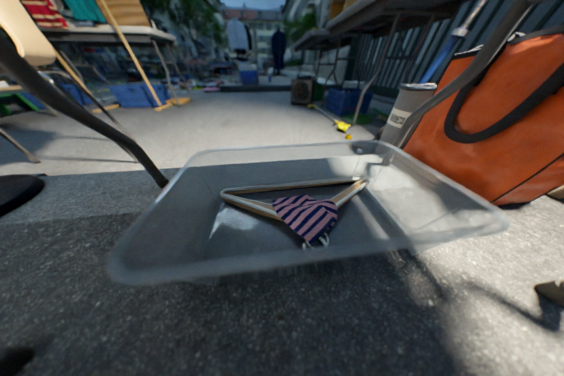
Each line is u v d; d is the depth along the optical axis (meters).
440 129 0.416
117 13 1.323
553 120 0.255
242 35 4.621
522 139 0.290
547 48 0.258
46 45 0.591
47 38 1.340
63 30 1.300
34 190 0.386
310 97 1.835
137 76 5.516
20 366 0.161
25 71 0.183
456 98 0.375
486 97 0.331
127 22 1.365
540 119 0.269
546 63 0.264
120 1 1.281
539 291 0.217
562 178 0.287
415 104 0.566
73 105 0.225
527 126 0.282
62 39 1.356
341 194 0.354
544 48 0.261
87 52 6.212
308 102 1.890
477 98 0.344
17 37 0.426
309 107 1.819
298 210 0.293
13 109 1.694
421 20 1.007
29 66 0.186
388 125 0.700
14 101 1.651
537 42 0.268
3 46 0.169
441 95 0.320
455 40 0.607
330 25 1.295
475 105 0.348
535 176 0.294
